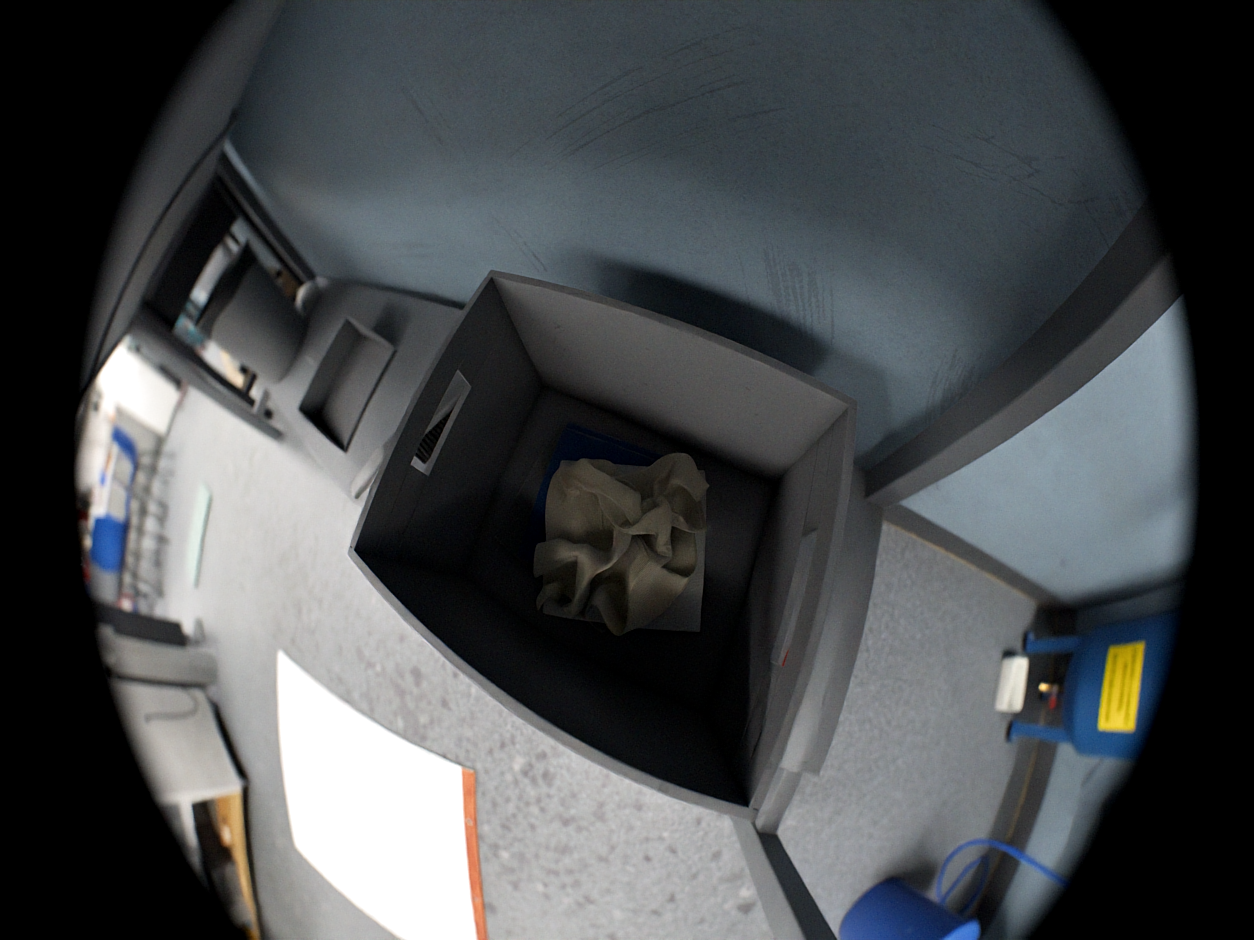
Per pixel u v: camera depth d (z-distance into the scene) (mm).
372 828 398
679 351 292
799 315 331
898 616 536
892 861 330
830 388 245
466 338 305
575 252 400
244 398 674
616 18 147
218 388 476
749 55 145
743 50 143
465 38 168
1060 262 91
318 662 544
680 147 234
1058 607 394
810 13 100
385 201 408
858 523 419
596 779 486
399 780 459
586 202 325
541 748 508
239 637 537
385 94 220
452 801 454
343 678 536
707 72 168
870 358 319
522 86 215
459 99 232
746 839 325
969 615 503
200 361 433
